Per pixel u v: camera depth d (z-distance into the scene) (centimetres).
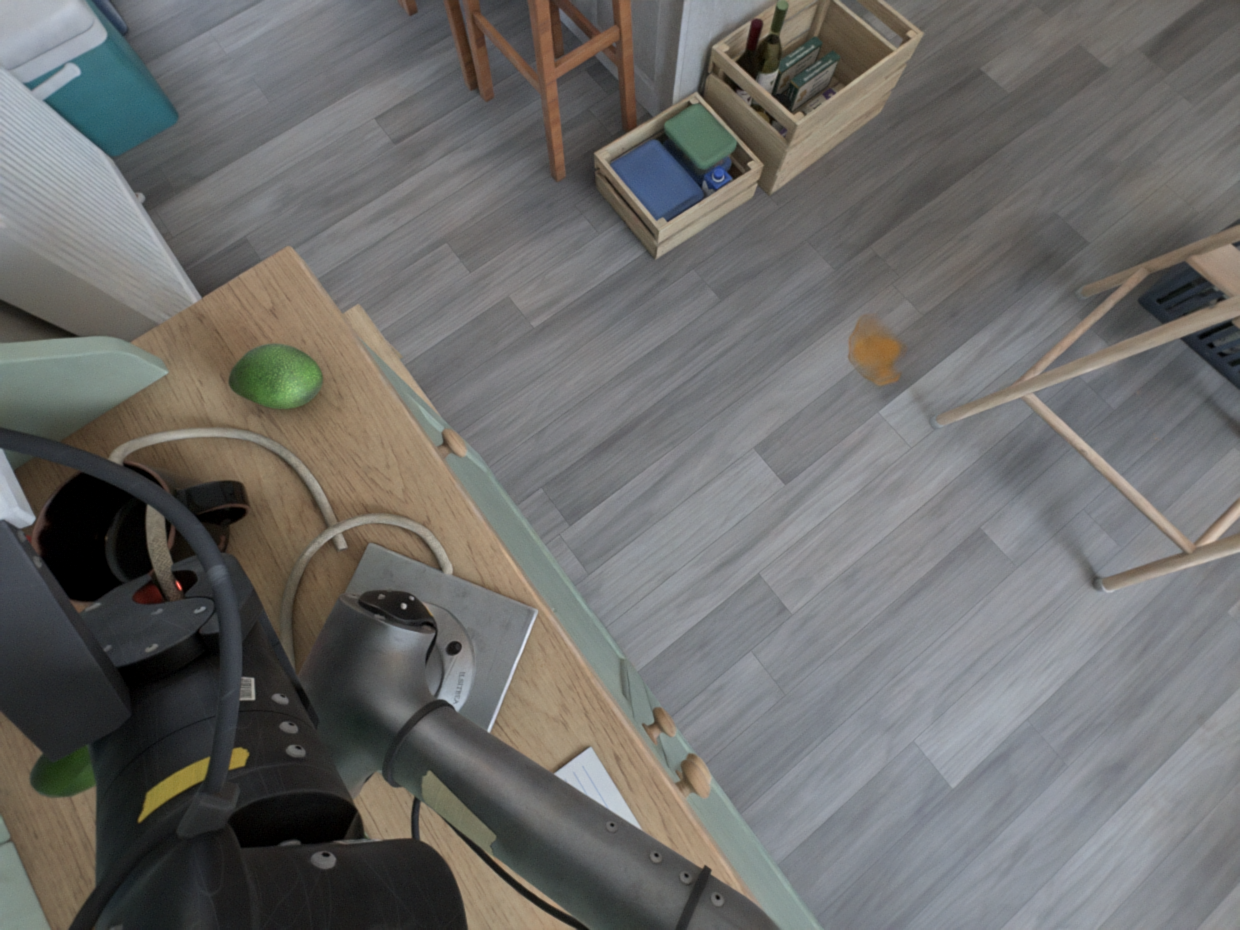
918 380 143.9
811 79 155.1
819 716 124.9
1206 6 172.5
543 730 43.8
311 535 47.7
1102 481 137.1
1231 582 131.0
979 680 126.4
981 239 153.6
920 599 130.7
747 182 147.2
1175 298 140.2
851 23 151.5
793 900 99.7
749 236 154.5
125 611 23.9
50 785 38.2
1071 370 108.5
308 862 13.5
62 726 18.0
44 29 132.7
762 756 123.0
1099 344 145.8
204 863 12.2
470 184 159.4
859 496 136.7
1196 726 123.7
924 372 144.4
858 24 150.1
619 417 142.2
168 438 46.7
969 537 134.1
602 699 44.3
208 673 20.6
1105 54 168.4
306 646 45.5
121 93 151.4
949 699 125.5
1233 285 114.7
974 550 133.4
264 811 15.3
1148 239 153.1
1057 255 152.2
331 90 167.9
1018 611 129.9
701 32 137.4
